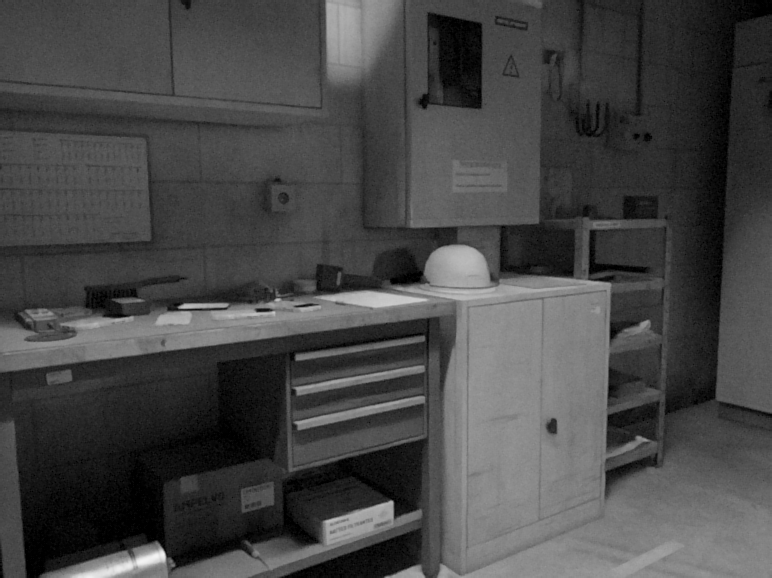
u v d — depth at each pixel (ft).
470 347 6.602
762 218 10.827
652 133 11.069
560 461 7.541
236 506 6.382
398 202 7.421
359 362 6.049
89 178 6.243
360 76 7.818
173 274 6.793
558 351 7.350
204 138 6.844
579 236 8.237
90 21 5.245
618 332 9.261
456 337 6.595
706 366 12.677
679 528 7.799
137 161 6.472
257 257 7.295
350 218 7.919
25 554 6.163
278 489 6.624
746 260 11.085
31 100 5.363
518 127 8.029
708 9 11.645
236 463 6.376
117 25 5.358
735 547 7.357
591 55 10.047
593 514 7.976
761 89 10.688
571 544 7.454
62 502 6.392
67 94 5.200
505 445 7.012
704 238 12.236
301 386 5.732
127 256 6.522
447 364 6.739
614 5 10.179
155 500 6.168
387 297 6.712
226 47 5.876
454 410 6.705
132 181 6.463
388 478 7.765
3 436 4.463
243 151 7.093
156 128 6.566
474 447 6.759
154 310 6.001
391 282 7.799
